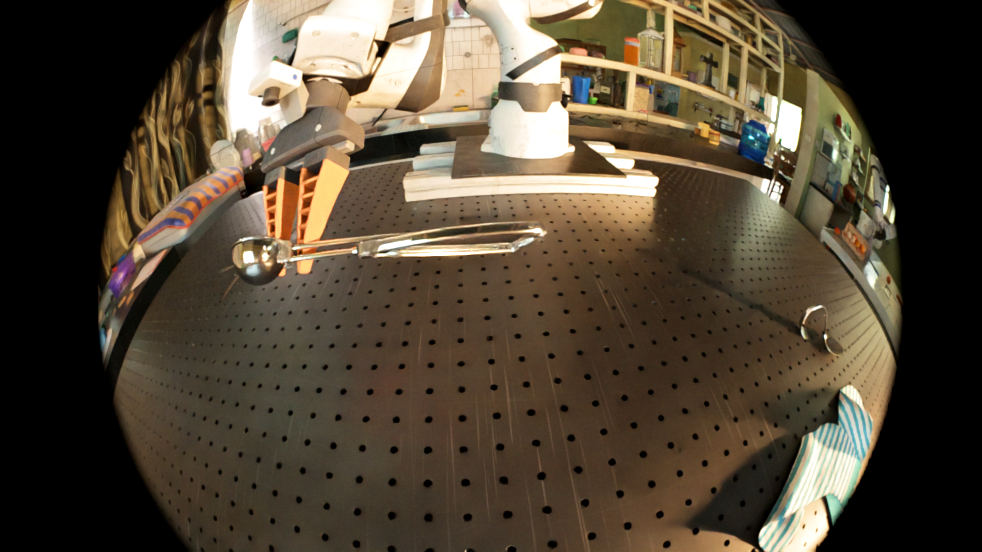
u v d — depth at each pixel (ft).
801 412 0.570
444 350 0.849
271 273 0.547
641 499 0.515
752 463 0.509
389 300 1.004
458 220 1.409
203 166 3.632
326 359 0.810
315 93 0.583
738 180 2.347
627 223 1.406
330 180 0.626
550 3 1.066
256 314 0.944
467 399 0.734
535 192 1.636
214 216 2.862
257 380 0.725
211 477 0.436
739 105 5.216
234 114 4.262
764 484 0.449
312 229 0.627
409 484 0.562
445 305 0.985
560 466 0.598
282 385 0.725
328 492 0.518
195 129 2.978
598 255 1.192
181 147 2.639
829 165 5.673
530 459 0.614
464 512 0.520
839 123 4.038
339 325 0.922
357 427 0.658
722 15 3.775
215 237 1.539
